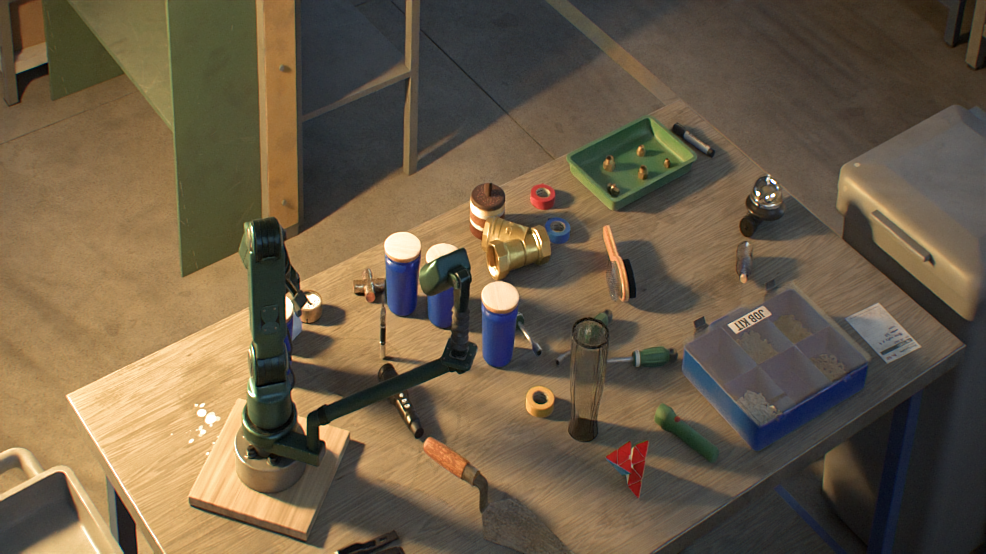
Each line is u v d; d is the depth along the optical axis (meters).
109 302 5.107
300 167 5.322
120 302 5.110
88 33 5.811
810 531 4.296
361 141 5.769
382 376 3.601
